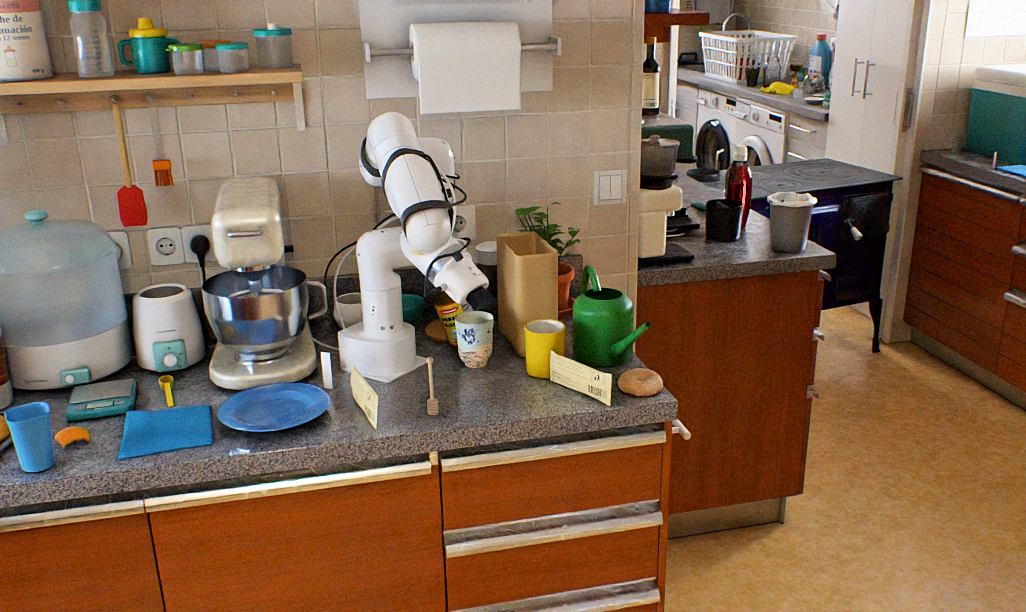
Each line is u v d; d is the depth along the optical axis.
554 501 1.813
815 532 2.892
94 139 1.965
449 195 1.787
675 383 2.661
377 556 1.759
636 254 2.356
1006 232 3.567
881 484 3.148
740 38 5.580
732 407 2.735
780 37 5.621
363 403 1.722
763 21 6.443
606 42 2.156
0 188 1.953
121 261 2.050
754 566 2.736
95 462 1.588
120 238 2.033
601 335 1.900
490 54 1.980
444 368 1.931
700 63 6.859
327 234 2.150
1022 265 3.504
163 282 2.097
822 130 4.773
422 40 1.942
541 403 1.775
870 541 2.845
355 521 1.723
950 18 3.817
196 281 2.114
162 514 1.628
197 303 2.111
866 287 4.045
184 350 1.910
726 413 2.737
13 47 1.745
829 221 3.836
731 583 2.664
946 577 2.678
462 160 2.169
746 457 2.807
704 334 2.630
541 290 1.934
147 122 1.979
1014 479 3.168
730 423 2.752
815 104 4.943
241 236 1.731
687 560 2.767
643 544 1.898
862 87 4.369
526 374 1.898
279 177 2.082
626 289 2.382
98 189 2.000
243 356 1.879
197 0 1.924
